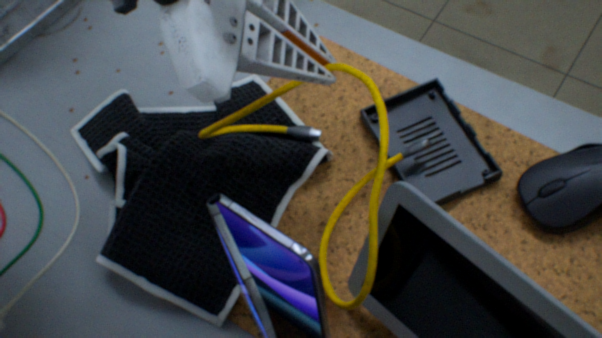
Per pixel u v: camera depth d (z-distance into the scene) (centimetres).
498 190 65.3
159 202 63.9
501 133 68.0
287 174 65.6
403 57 73.1
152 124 71.2
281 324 61.0
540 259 62.1
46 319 63.0
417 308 55.6
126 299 63.3
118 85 73.9
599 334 46.8
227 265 62.6
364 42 74.3
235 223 50.3
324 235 63.8
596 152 62.4
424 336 56.1
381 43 74.1
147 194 63.6
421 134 68.0
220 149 65.1
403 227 53.8
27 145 71.4
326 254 63.3
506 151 67.0
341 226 64.7
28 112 73.2
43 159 70.5
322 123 69.8
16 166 70.3
